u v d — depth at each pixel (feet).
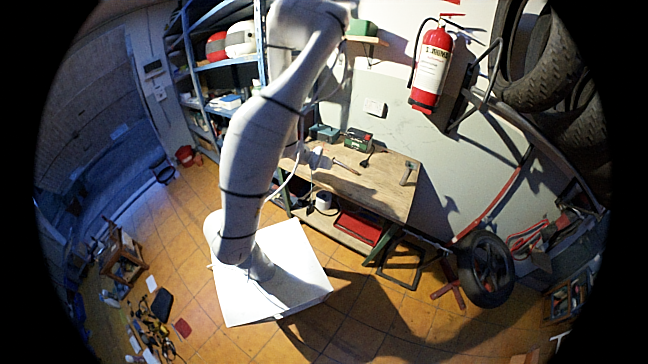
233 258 0.865
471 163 2.372
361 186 2.491
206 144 6.353
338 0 1.751
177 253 3.589
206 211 4.798
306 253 1.849
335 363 2.139
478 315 2.353
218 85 5.102
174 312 2.352
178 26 2.594
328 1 0.419
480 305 1.661
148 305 2.155
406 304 3.061
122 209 4.214
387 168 2.824
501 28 0.630
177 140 5.996
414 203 3.773
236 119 0.607
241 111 0.601
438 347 2.062
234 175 0.669
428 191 3.338
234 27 2.000
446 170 2.796
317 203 4.003
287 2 0.406
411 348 2.217
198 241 4.001
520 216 2.001
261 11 1.325
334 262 3.936
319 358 2.229
